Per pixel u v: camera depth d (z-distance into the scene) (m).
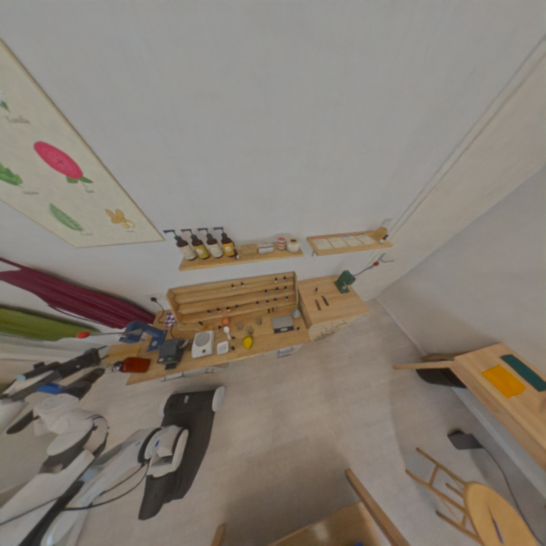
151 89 0.356
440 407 1.343
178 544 0.862
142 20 0.290
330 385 1.441
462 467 1.096
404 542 0.605
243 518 0.926
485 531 0.696
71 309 0.881
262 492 0.996
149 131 0.409
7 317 0.824
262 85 0.387
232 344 0.991
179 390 1.382
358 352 1.673
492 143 0.632
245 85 0.381
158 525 0.903
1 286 0.697
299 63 0.372
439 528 0.920
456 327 1.344
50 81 0.320
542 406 0.819
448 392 1.425
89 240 0.607
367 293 1.936
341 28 0.346
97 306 0.916
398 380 1.486
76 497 0.465
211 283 1.014
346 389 1.421
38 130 0.363
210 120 0.417
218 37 0.322
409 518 0.941
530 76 0.475
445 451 1.151
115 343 1.518
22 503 0.292
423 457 1.126
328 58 0.376
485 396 0.903
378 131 0.527
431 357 1.531
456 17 0.368
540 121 0.600
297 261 1.058
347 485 1.025
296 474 1.053
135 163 0.455
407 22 0.359
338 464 1.091
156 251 0.729
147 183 0.502
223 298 1.096
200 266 0.680
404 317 1.835
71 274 0.728
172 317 1.118
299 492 1.000
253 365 1.550
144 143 0.425
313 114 0.454
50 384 0.513
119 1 0.273
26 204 0.471
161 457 0.957
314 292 1.175
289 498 0.982
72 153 0.406
